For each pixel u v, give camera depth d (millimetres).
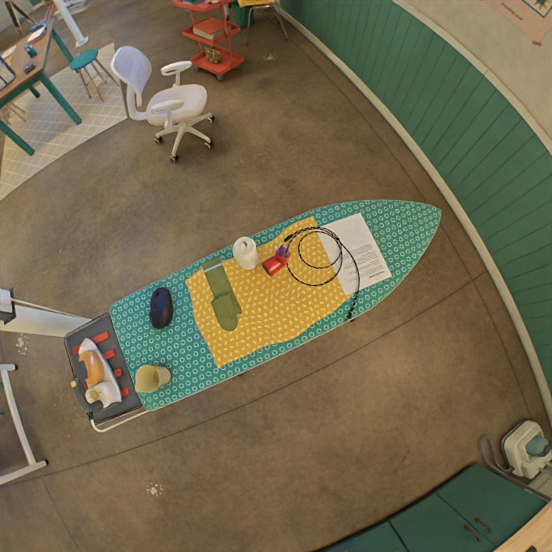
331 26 1984
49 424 1478
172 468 1467
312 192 1924
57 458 1418
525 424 1449
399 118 1968
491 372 1638
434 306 1746
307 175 1957
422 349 1678
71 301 1705
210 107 2123
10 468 1345
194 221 1858
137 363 776
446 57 1246
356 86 2221
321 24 2081
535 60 794
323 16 1978
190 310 820
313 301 832
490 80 1081
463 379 1630
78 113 2150
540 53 750
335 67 2287
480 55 1047
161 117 1605
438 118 1602
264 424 1559
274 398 1599
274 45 2372
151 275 1763
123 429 1513
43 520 1260
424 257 1827
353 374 1639
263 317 819
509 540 709
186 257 1796
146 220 1858
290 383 1622
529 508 810
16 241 1812
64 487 1363
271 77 2227
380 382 1628
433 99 1545
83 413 1520
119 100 2172
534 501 826
